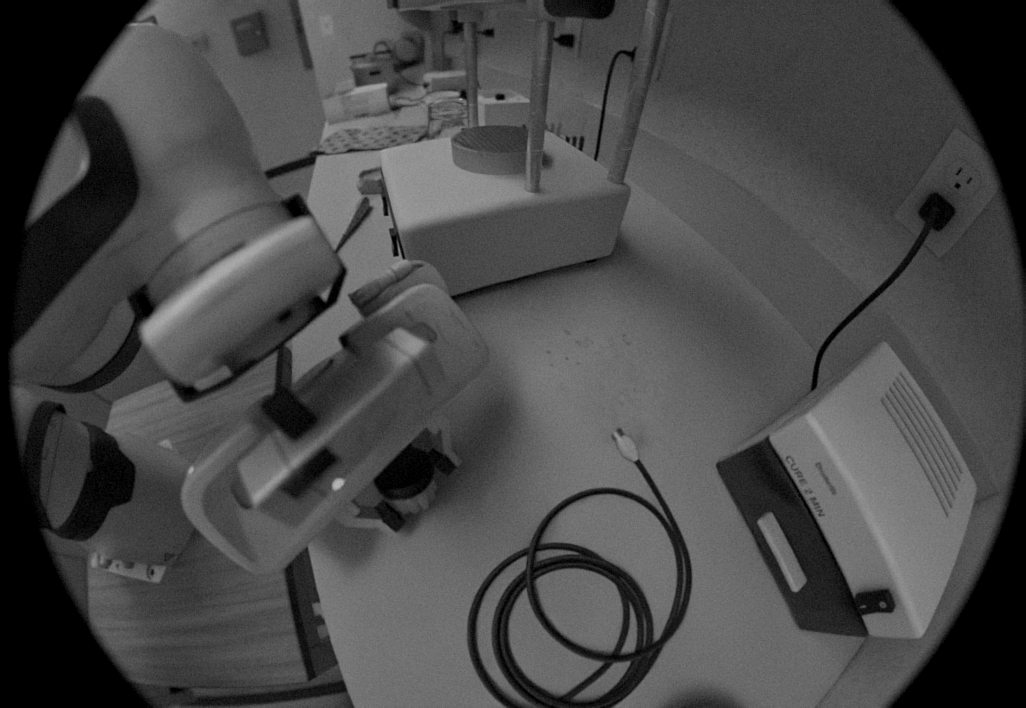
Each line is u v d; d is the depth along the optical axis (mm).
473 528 199
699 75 320
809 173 255
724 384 277
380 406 111
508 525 202
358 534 189
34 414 84
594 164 309
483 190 257
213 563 213
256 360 112
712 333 314
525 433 242
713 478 224
